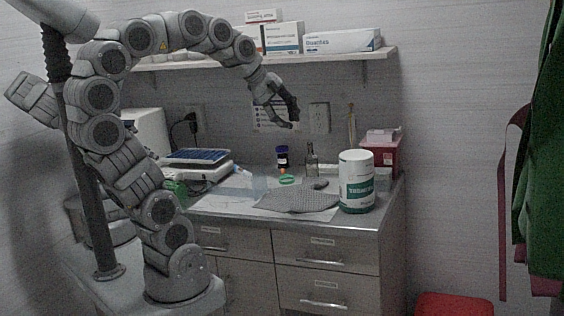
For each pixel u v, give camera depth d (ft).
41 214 5.668
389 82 5.506
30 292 5.554
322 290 4.886
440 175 5.638
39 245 5.655
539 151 2.601
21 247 5.427
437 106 5.386
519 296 5.753
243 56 3.822
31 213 5.538
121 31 3.163
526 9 4.726
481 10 4.888
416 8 5.126
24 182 5.438
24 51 5.369
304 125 6.104
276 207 5.016
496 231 5.599
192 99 6.630
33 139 5.529
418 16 5.145
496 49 4.956
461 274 5.952
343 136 5.949
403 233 5.824
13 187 5.308
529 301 5.725
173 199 3.622
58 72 3.661
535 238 2.701
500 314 5.927
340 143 5.996
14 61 5.258
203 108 6.565
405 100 5.504
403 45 5.308
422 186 5.769
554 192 2.561
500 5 4.805
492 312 5.534
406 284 6.250
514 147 5.210
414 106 5.487
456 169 5.540
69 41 3.791
